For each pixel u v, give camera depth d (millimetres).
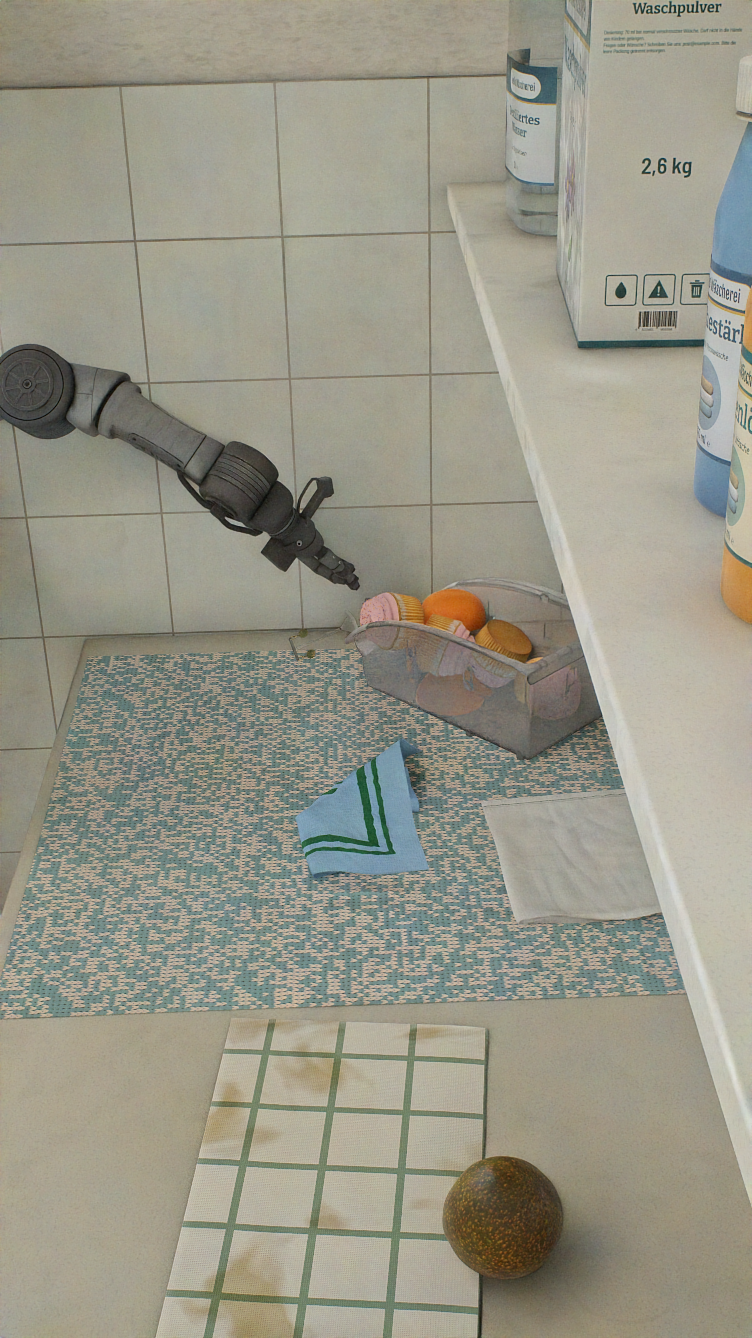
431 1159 1075
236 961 1270
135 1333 960
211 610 1779
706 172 999
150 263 1588
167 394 1655
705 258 1025
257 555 1747
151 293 1603
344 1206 1041
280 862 1390
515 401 975
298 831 1432
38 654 1800
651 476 852
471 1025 1198
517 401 970
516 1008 1213
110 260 1585
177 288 1601
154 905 1339
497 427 1682
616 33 961
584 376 1007
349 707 1630
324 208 1566
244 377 1648
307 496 1715
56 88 1505
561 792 1479
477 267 1257
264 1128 1104
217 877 1372
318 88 1511
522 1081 1143
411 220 1574
